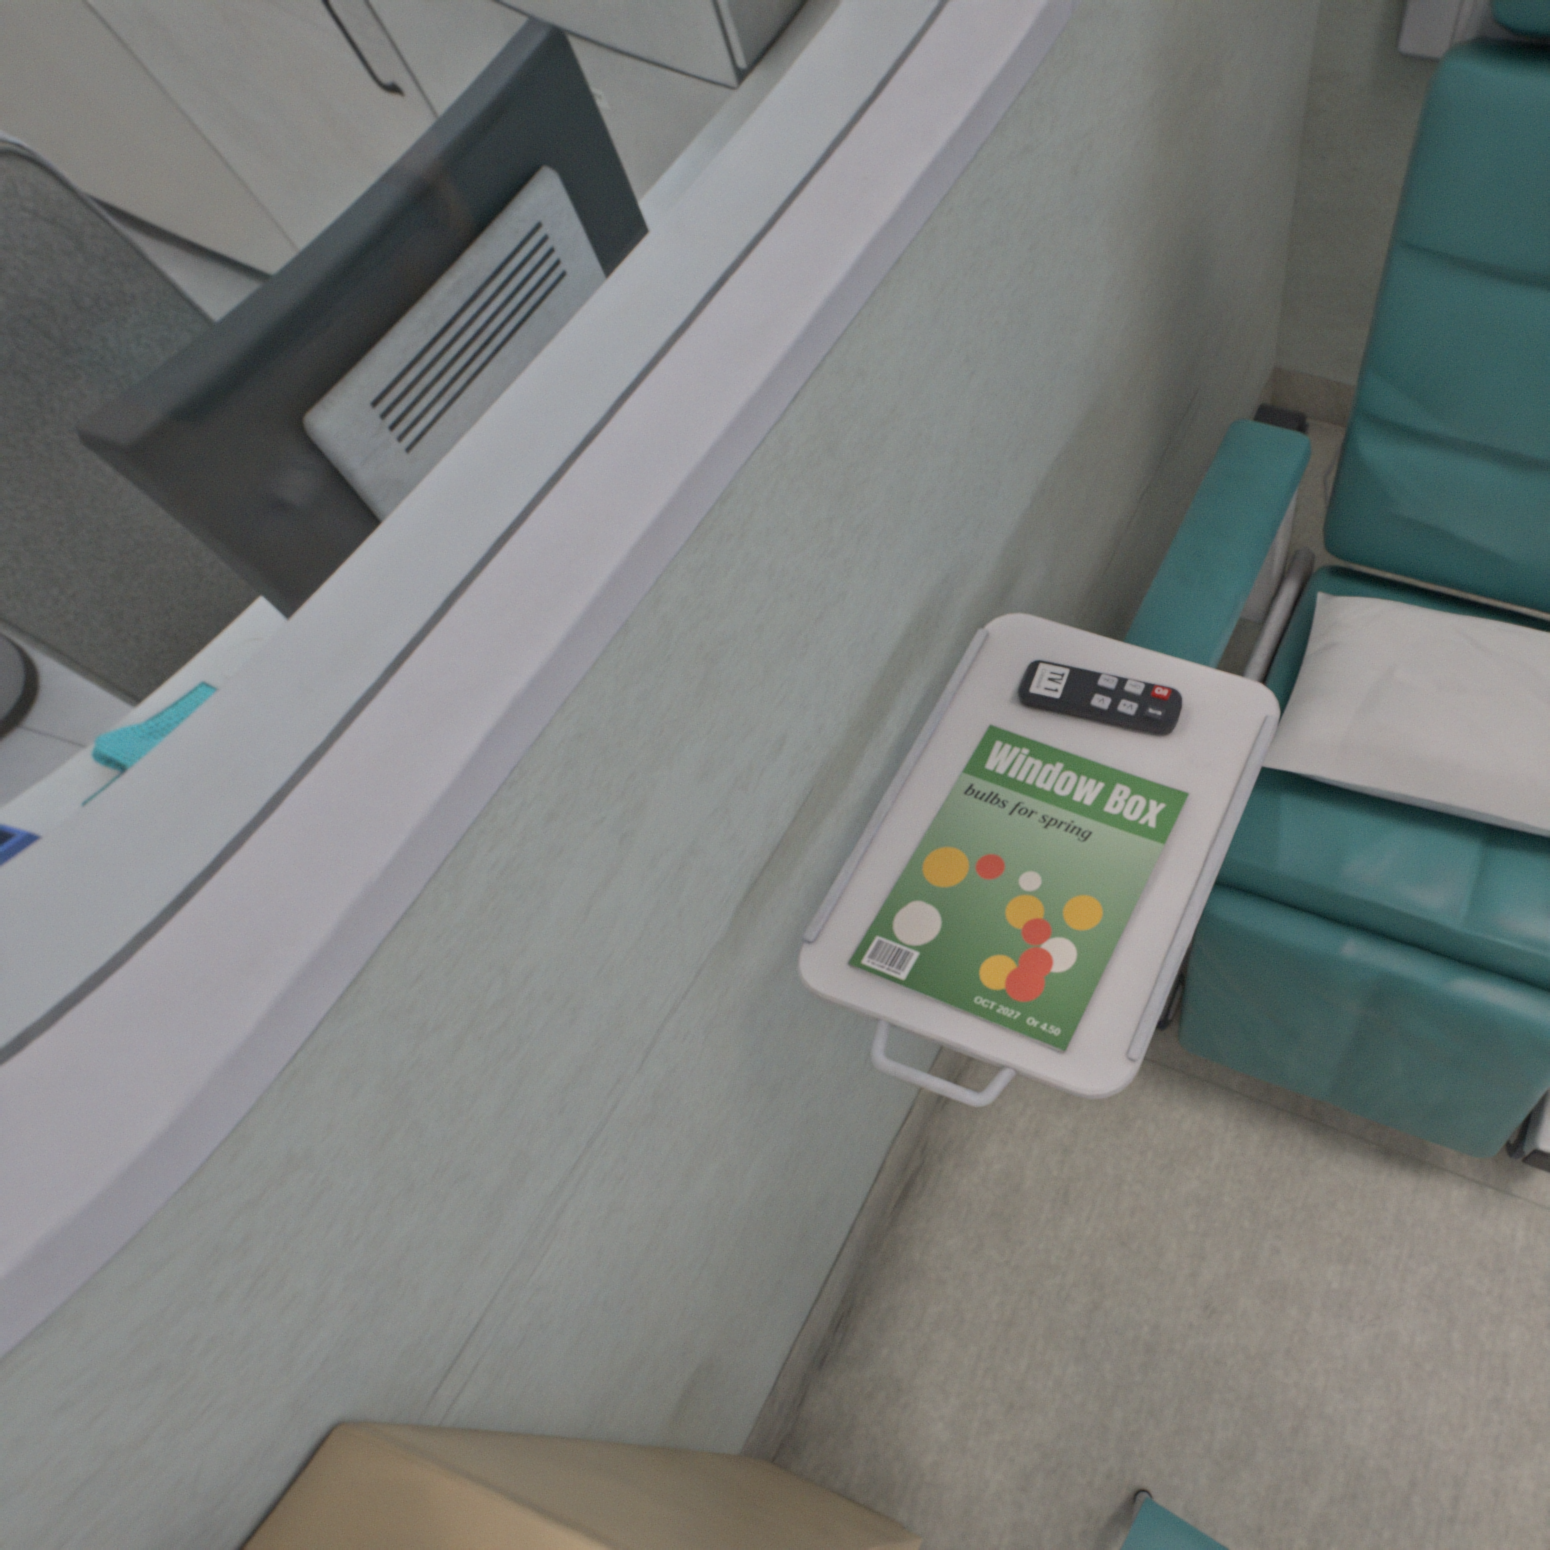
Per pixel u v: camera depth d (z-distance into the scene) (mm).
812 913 1153
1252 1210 1698
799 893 1112
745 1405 1439
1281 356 2373
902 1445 1566
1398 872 1338
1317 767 1337
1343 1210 1695
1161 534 1978
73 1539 628
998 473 1240
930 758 1077
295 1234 660
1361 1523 1511
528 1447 904
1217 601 1255
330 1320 709
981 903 998
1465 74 1107
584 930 816
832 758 1085
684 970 960
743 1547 881
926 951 978
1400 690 1333
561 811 752
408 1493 722
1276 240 2070
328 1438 738
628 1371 1106
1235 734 1082
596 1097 900
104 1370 595
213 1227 611
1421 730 1303
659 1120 1004
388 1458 731
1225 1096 1779
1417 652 1361
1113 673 1119
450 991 710
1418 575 1493
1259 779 1404
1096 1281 1657
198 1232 604
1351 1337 1615
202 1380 644
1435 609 1518
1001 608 1374
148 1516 656
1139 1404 1582
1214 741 1078
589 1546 705
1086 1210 1703
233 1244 625
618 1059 911
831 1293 1599
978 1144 1753
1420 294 1243
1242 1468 1543
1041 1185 1722
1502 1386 1583
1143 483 1774
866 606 1053
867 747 1149
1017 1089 1792
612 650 748
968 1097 926
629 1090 942
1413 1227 1682
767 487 851
